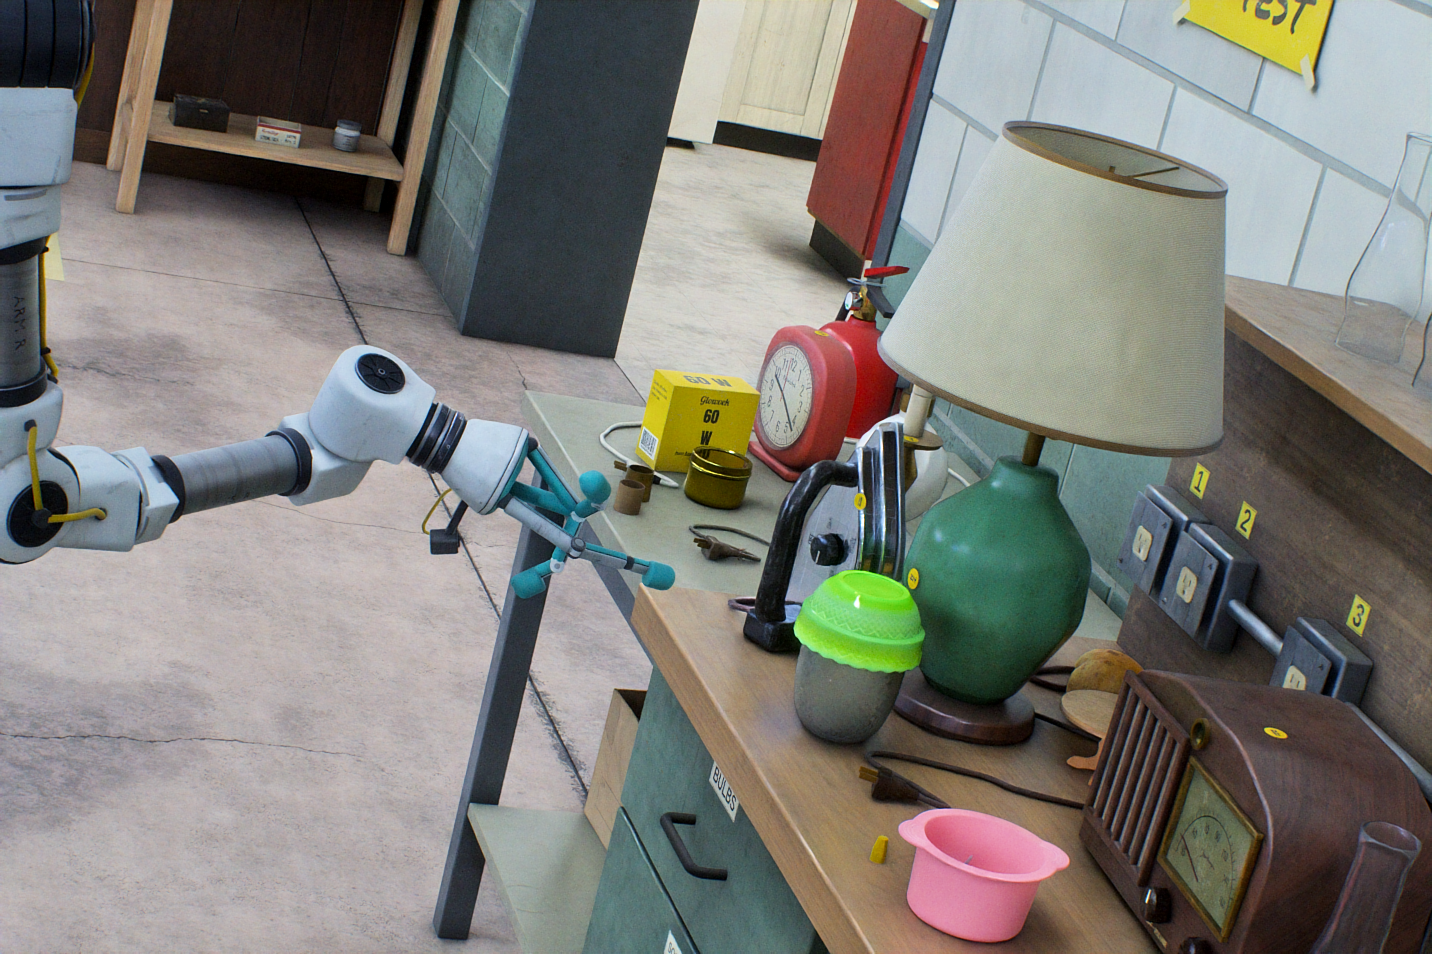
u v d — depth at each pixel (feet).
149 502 7.272
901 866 7.333
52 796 12.895
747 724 8.030
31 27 6.294
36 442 6.871
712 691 8.211
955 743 8.276
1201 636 8.753
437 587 16.770
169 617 15.311
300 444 7.699
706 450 11.072
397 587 16.608
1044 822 7.852
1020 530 8.134
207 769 13.598
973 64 13.150
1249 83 10.553
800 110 32.902
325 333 21.405
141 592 15.554
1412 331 8.970
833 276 27.626
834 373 11.354
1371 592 8.032
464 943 12.534
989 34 13.015
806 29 32.547
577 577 17.533
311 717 14.503
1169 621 9.184
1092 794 7.635
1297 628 8.204
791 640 8.655
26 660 14.285
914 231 13.607
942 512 8.273
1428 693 7.679
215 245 23.134
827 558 8.673
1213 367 7.911
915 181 13.663
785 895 7.645
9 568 15.405
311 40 25.039
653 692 8.974
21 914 11.761
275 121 24.323
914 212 13.622
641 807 8.938
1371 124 9.668
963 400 7.751
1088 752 8.464
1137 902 7.301
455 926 12.519
